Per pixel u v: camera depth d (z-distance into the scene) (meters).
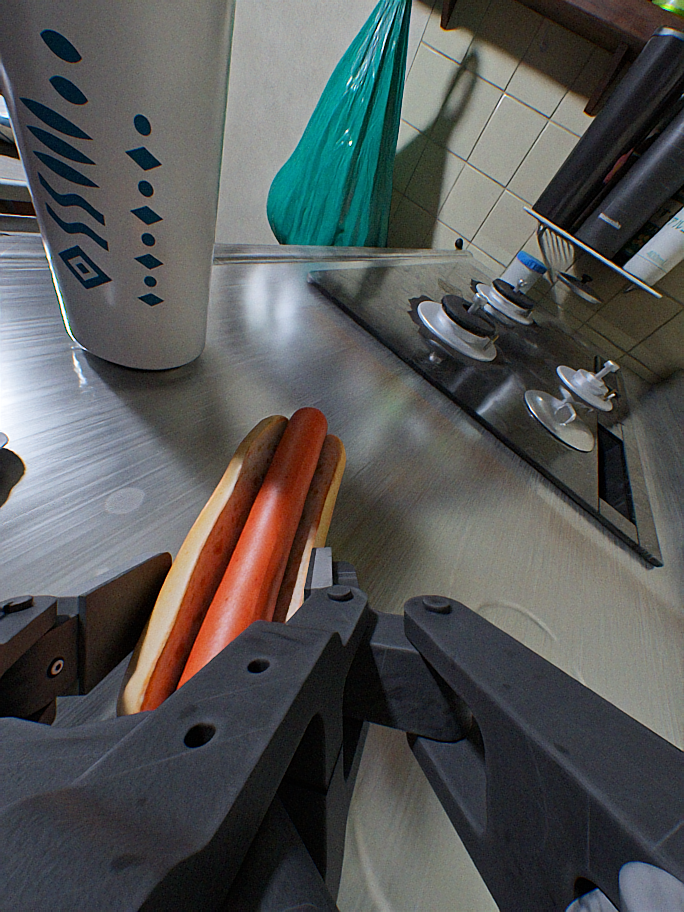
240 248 0.296
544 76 0.640
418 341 0.329
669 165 0.494
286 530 0.109
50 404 0.138
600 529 0.260
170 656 0.080
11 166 0.586
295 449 0.127
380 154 0.709
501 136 0.712
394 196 0.883
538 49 0.629
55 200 0.108
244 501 0.122
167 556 0.103
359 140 0.696
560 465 0.287
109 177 0.102
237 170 1.125
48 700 0.061
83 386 0.150
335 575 0.089
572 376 0.468
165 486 0.137
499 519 0.215
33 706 0.059
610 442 0.406
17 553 0.104
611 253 0.583
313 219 0.805
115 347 0.149
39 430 0.130
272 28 0.870
